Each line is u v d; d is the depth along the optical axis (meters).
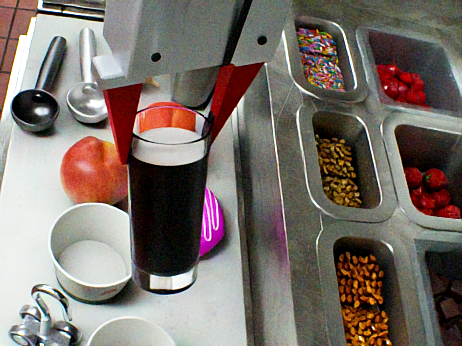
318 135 0.865
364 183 0.816
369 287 0.709
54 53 0.899
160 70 0.418
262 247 0.781
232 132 0.926
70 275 0.729
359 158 0.838
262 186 0.810
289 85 0.851
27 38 0.952
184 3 0.385
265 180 0.802
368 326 0.696
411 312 0.687
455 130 0.883
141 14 0.377
